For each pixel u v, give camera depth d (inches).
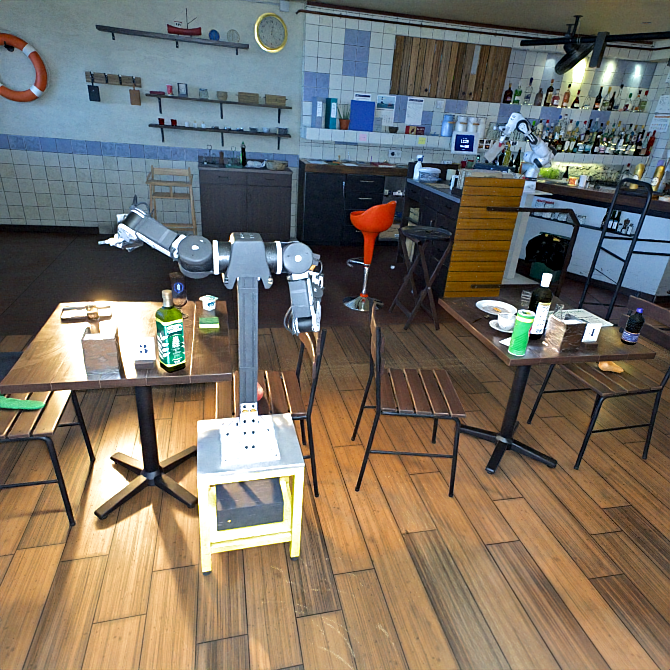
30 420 73.24
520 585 74.49
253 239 57.74
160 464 88.74
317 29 215.16
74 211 229.19
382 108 235.02
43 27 199.10
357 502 87.16
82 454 93.65
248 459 66.88
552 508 89.72
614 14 196.37
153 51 210.10
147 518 80.71
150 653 61.82
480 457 101.40
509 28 232.54
